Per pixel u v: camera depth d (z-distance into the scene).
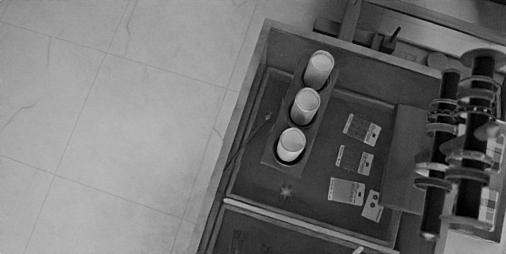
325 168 1.054
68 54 1.817
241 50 1.834
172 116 1.753
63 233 1.623
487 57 0.594
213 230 1.005
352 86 1.048
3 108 1.749
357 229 1.017
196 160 1.708
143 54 1.822
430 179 0.665
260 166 1.052
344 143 1.071
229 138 0.813
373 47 1.215
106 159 1.702
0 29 1.844
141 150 1.714
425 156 0.736
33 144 1.711
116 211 1.650
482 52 0.590
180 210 1.656
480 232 0.918
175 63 1.814
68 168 1.689
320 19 1.259
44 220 1.634
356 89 1.058
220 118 1.755
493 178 0.950
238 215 1.021
